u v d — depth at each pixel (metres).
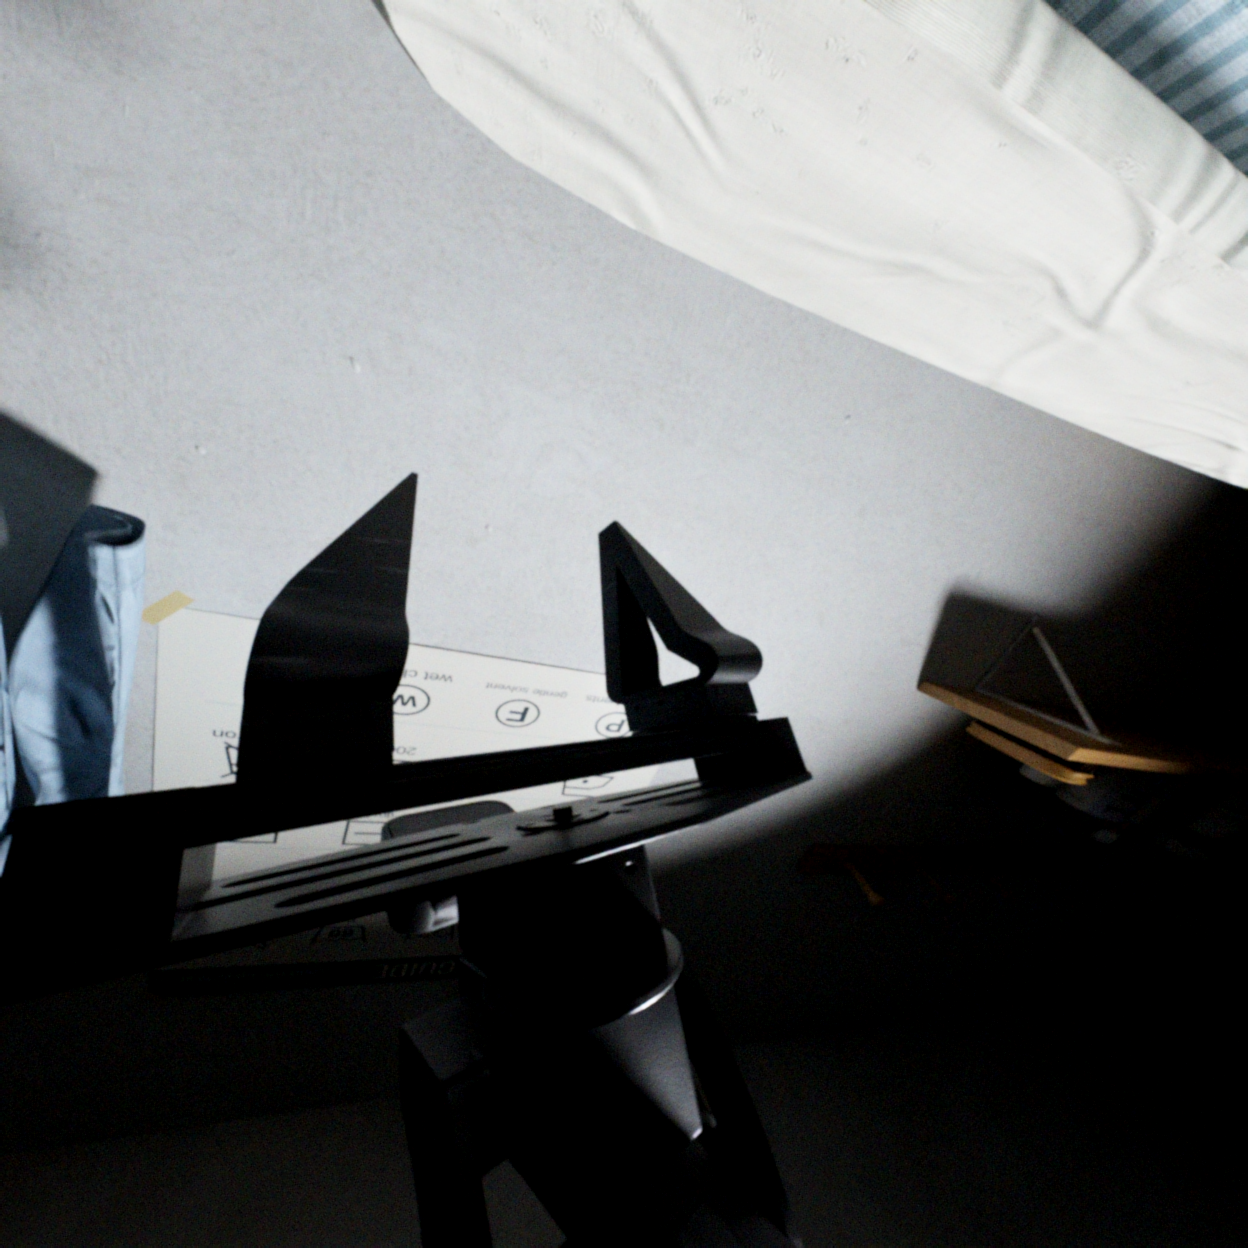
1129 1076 1.221
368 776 0.068
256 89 0.247
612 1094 0.074
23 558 0.322
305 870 0.086
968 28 0.088
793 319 0.357
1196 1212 0.947
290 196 0.268
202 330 0.287
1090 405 0.202
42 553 0.323
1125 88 0.096
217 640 0.375
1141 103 0.098
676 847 0.642
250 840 0.476
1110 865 1.016
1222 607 0.656
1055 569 0.548
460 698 0.450
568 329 0.328
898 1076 1.063
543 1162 0.071
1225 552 0.601
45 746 0.340
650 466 0.387
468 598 0.406
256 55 0.241
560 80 0.116
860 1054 1.091
